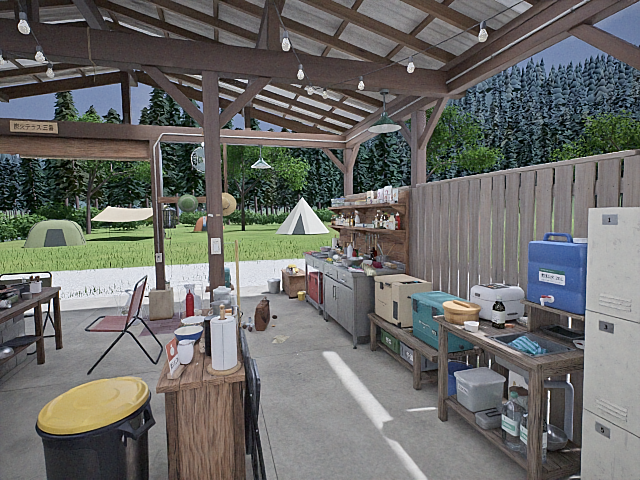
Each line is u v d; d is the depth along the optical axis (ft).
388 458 6.736
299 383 9.797
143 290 12.316
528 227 7.707
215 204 8.616
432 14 8.435
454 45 10.089
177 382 4.760
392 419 8.008
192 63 8.294
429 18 9.003
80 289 22.312
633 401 4.594
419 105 11.792
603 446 4.979
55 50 7.495
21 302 10.334
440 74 10.254
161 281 16.305
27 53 7.385
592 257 5.038
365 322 12.258
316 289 17.168
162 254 16.256
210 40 12.480
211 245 8.543
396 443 7.171
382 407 8.511
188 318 7.406
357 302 12.128
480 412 7.020
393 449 6.990
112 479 5.214
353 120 17.369
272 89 16.225
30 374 10.665
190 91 18.057
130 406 5.434
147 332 14.382
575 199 6.673
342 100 15.363
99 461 5.089
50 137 15.001
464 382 7.431
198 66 8.336
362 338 13.248
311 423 7.909
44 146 15.030
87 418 5.046
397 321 10.458
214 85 8.463
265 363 11.161
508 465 6.495
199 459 4.965
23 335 11.682
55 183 139.530
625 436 4.700
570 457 5.960
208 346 5.586
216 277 8.716
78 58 7.657
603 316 4.920
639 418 4.534
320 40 10.610
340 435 7.462
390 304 10.857
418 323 9.545
